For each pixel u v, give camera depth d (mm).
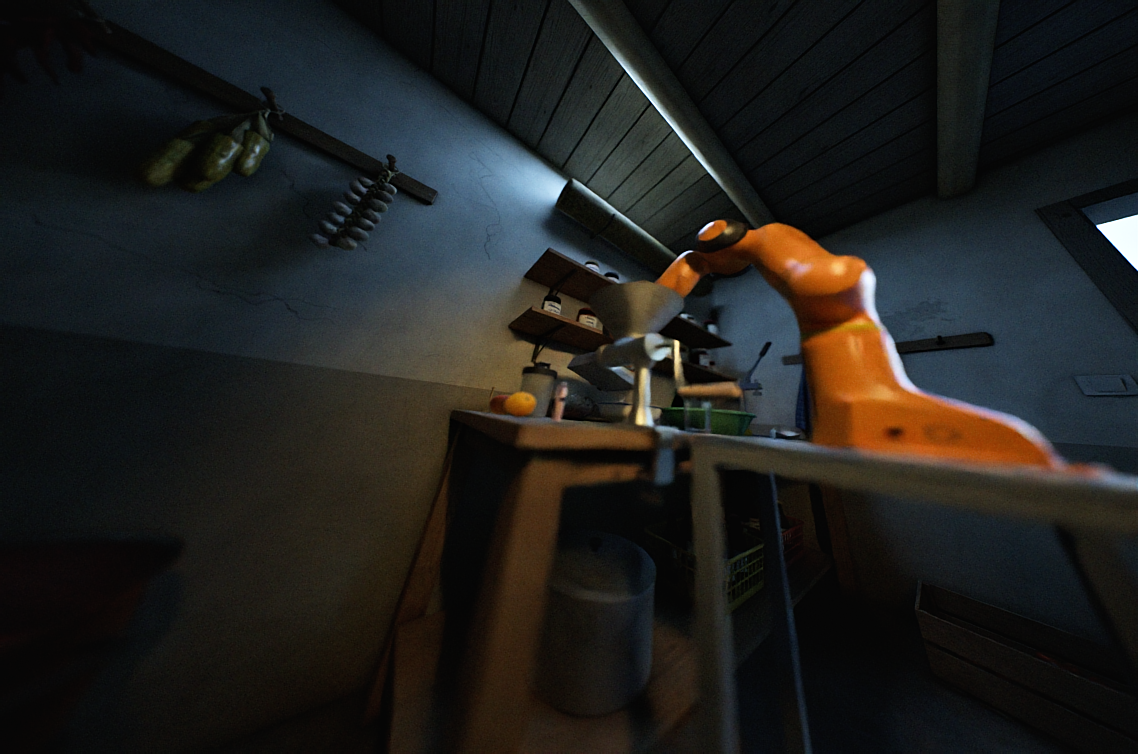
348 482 612
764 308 1786
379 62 899
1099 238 900
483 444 529
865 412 328
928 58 854
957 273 1138
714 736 239
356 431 641
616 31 805
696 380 1629
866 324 412
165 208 542
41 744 239
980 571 867
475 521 752
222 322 552
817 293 380
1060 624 748
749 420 720
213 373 530
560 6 818
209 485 496
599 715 408
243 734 458
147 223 523
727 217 1564
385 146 845
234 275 579
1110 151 945
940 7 724
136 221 516
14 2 488
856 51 853
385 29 905
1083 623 726
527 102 1079
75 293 459
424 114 958
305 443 585
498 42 911
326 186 722
